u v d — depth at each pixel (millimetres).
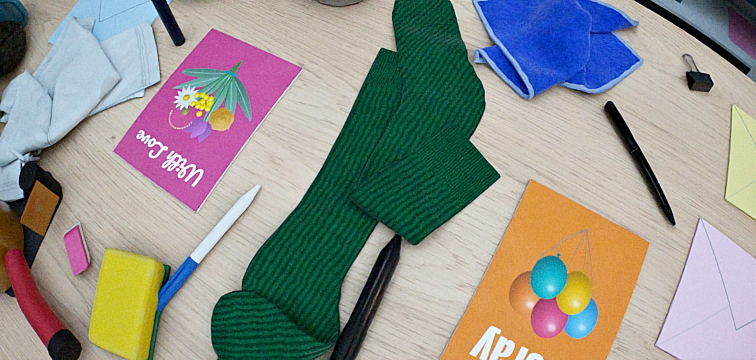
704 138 419
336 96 435
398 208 370
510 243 375
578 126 422
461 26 469
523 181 400
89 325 345
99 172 406
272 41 463
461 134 408
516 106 430
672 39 472
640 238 374
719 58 466
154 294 340
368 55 454
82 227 383
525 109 429
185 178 399
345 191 393
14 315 341
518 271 366
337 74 445
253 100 431
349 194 380
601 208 389
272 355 324
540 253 371
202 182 398
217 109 427
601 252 370
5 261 322
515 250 373
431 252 376
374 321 354
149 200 394
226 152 409
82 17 495
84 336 340
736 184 394
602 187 397
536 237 377
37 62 473
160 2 400
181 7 490
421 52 441
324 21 473
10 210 361
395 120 411
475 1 481
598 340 341
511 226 381
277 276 354
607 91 439
